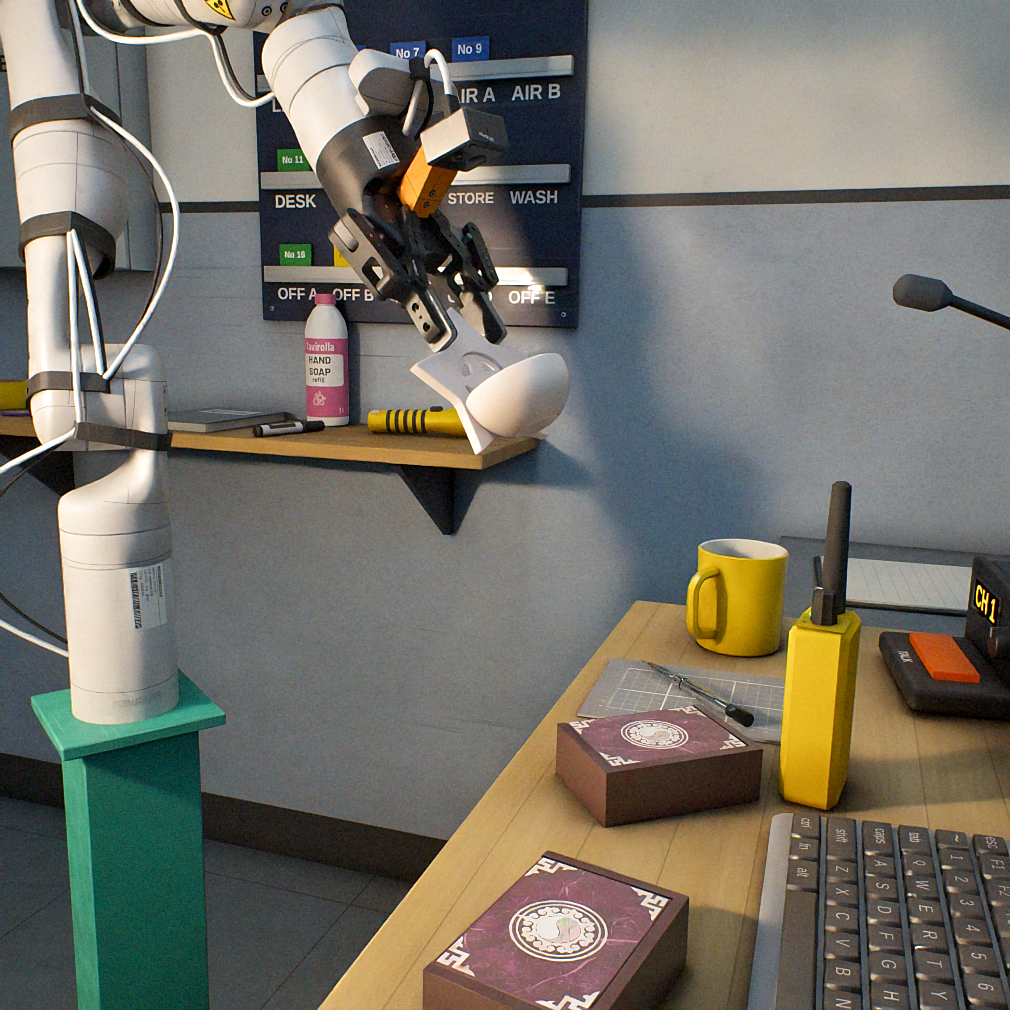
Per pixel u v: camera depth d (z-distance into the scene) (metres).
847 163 1.387
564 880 0.481
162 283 0.818
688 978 0.467
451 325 0.665
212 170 1.712
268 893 1.805
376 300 1.639
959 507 1.419
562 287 1.533
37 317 0.832
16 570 2.019
